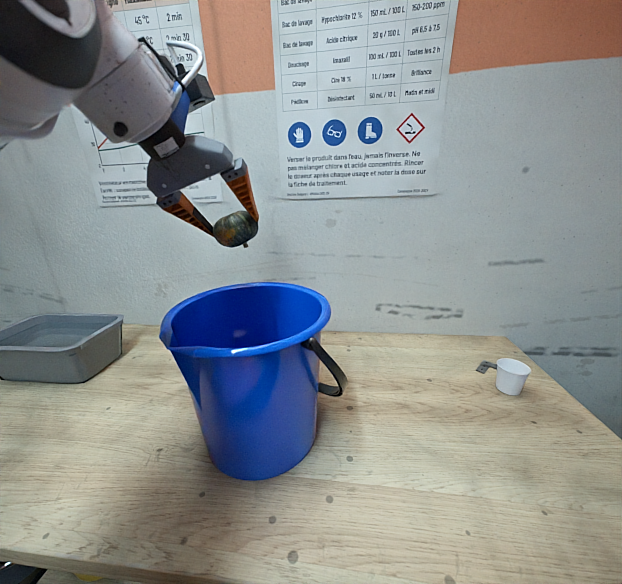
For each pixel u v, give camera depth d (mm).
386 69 675
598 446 500
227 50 709
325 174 774
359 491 437
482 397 619
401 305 878
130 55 253
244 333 609
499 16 621
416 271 836
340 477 459
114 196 877
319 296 509
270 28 681
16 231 972
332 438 532
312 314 531
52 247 975
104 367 771
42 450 531
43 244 976
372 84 689
